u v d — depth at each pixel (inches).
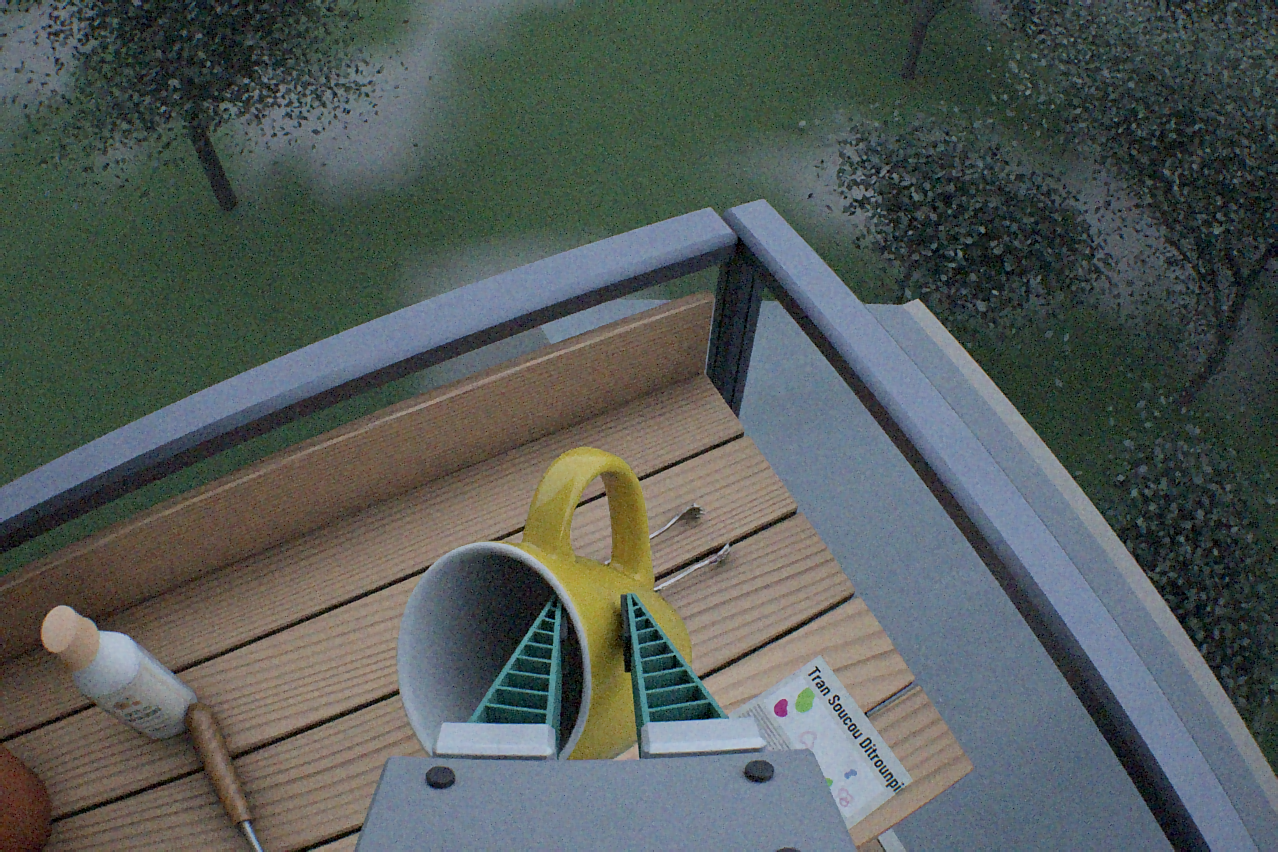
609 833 5.33
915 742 22.32
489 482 27.19
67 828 18.43
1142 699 17.21
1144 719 16.88
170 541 22.26
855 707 22.99
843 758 22.04
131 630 22.90
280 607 23.99
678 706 7.55
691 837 5.29
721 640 24.22
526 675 8.20
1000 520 20.33
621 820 5.49
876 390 23.02
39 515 19.17
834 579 25.54
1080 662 18.09
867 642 24.26
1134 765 16.69
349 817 20.27
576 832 5.33
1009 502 20.68
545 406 27.11
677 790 5.86
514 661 8.55
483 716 7.43
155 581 23.15
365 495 25.77
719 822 5.46
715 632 24.37
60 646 15.68
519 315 24.30
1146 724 16.80
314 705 22.19
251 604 23.95
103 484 19.99
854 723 22.69
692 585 25.28
